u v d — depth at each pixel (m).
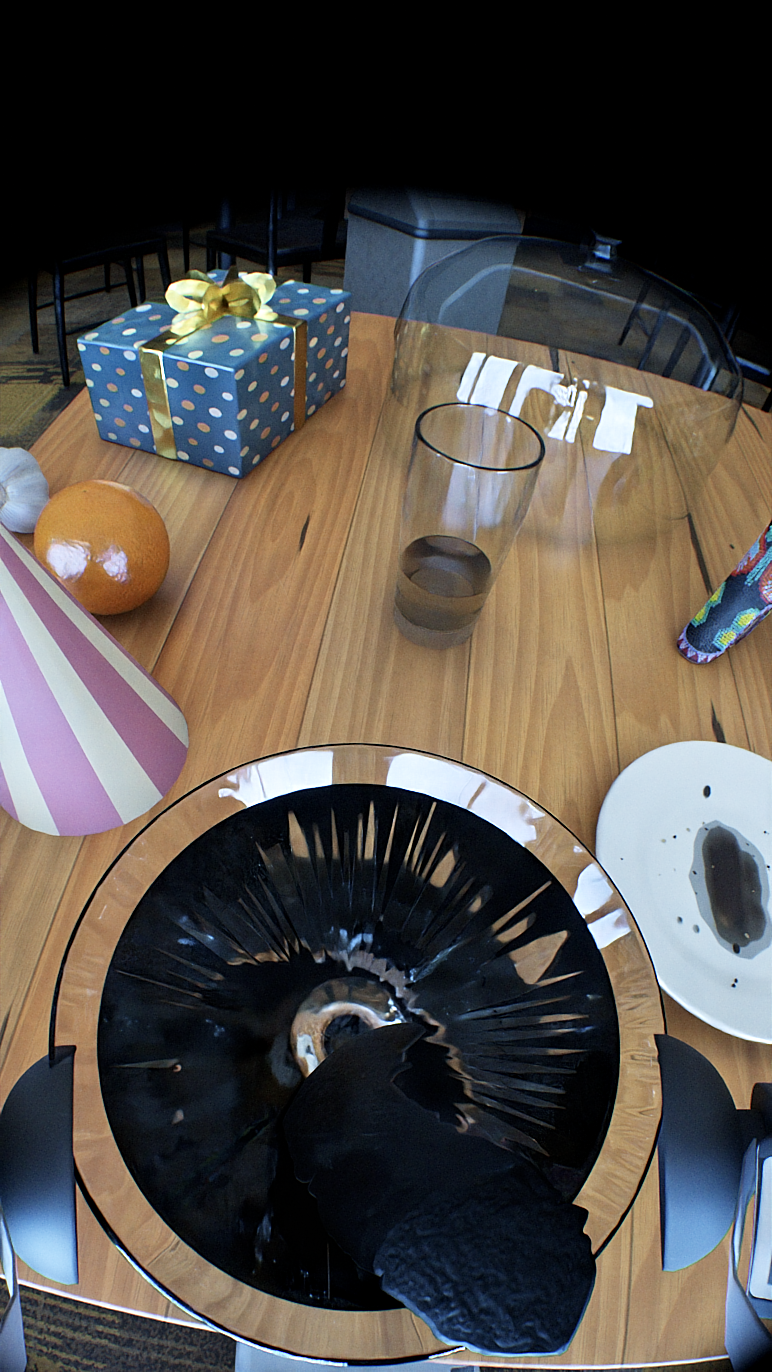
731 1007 0.256
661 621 0.392
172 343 0.358
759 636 0.397
